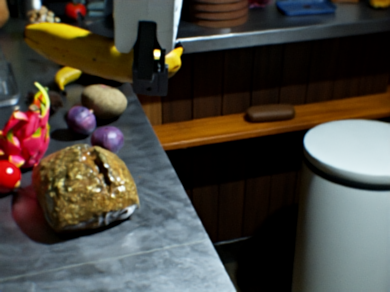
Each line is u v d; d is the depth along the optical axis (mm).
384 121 2054
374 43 1889
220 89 1809
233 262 2216
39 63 1402
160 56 488
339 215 1521
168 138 1737
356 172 1448
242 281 2129
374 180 1443
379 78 1969
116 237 849
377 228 1505
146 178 980
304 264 1686
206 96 1808
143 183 968
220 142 1920
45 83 1304
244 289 2095
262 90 1856
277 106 1830
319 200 1552
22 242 839
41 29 518
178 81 1754
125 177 872
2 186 915
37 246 831
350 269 1576
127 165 1015
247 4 1643
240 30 1604
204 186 1989
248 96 1854
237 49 1756
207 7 1595
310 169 1559
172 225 873
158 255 816
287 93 1891
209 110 1837
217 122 1823
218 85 1800
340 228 1536
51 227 868
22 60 1418
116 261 805
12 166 926
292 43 1800
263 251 2232
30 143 958
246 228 2148
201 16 1617
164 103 1779
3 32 1586
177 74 1741
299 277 1730
